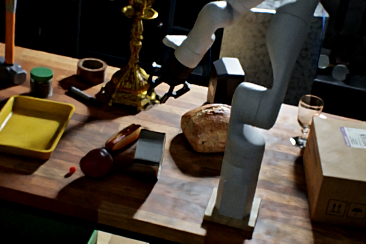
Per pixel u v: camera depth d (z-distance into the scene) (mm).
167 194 1855
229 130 1680
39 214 1870
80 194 1808
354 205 1799
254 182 1746
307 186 1950
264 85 3302
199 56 2033
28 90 2230
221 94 2193
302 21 1703
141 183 1882
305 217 1846
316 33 3198
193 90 2372
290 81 3305
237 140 1683
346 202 1797
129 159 1972
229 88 2181
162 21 3805
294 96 3347
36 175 1853
